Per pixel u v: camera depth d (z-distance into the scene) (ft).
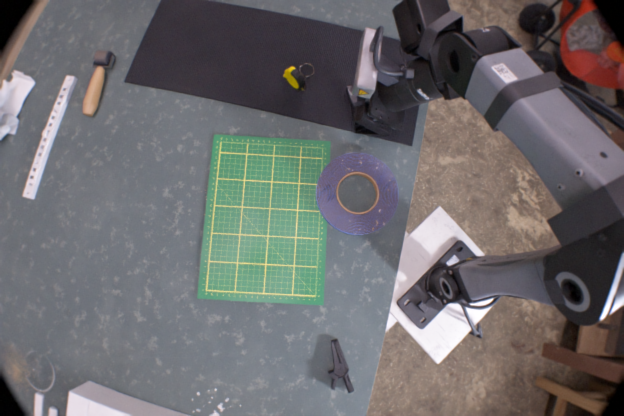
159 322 1.687
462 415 4.286
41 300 1.673
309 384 1.667
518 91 0.818
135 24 1.963
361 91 1.279
